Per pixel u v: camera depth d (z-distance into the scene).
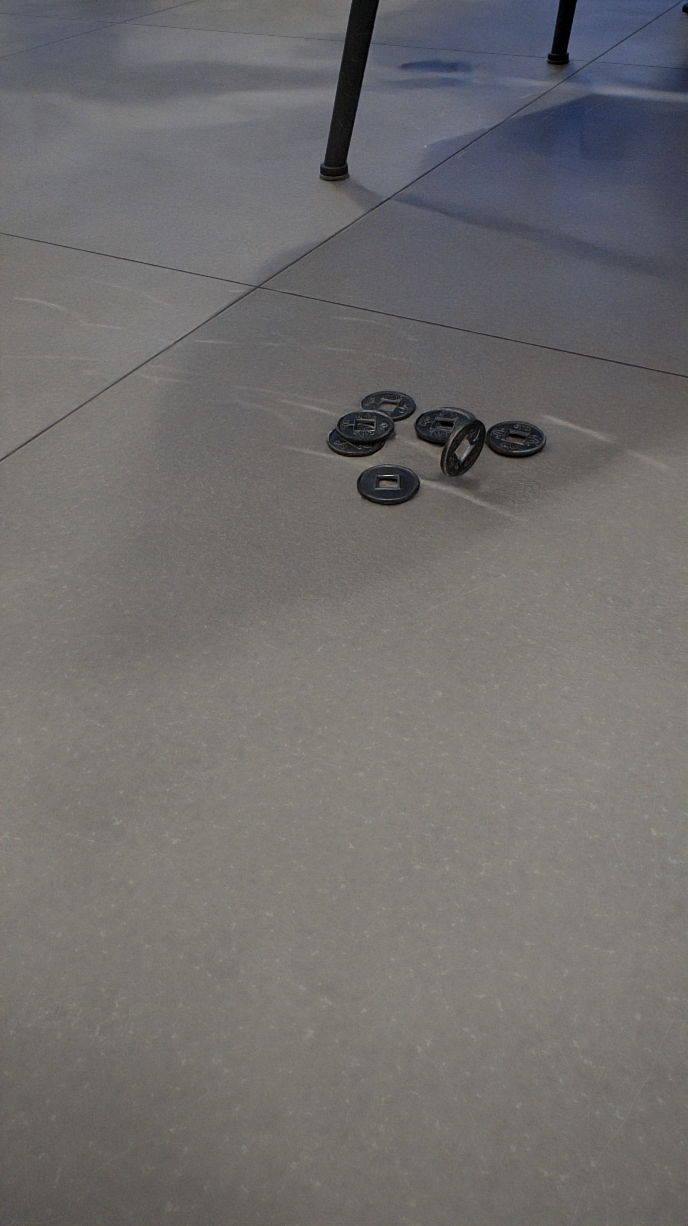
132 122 0.868
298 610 0.347
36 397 0.477
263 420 0.452
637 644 0.328
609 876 0.259
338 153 0.712
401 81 0.951
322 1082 0.221
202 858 0.268
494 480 0.407
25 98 0.950
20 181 0.746
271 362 0.497
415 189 0.699
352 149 0.781
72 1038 0.231
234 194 0.705
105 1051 0.228
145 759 0.296
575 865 0.262
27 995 0.239
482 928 0.249
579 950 0.243
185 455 0.431
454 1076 0.221
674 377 0.471
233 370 0.492
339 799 0.282
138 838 0.274
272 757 0.295
